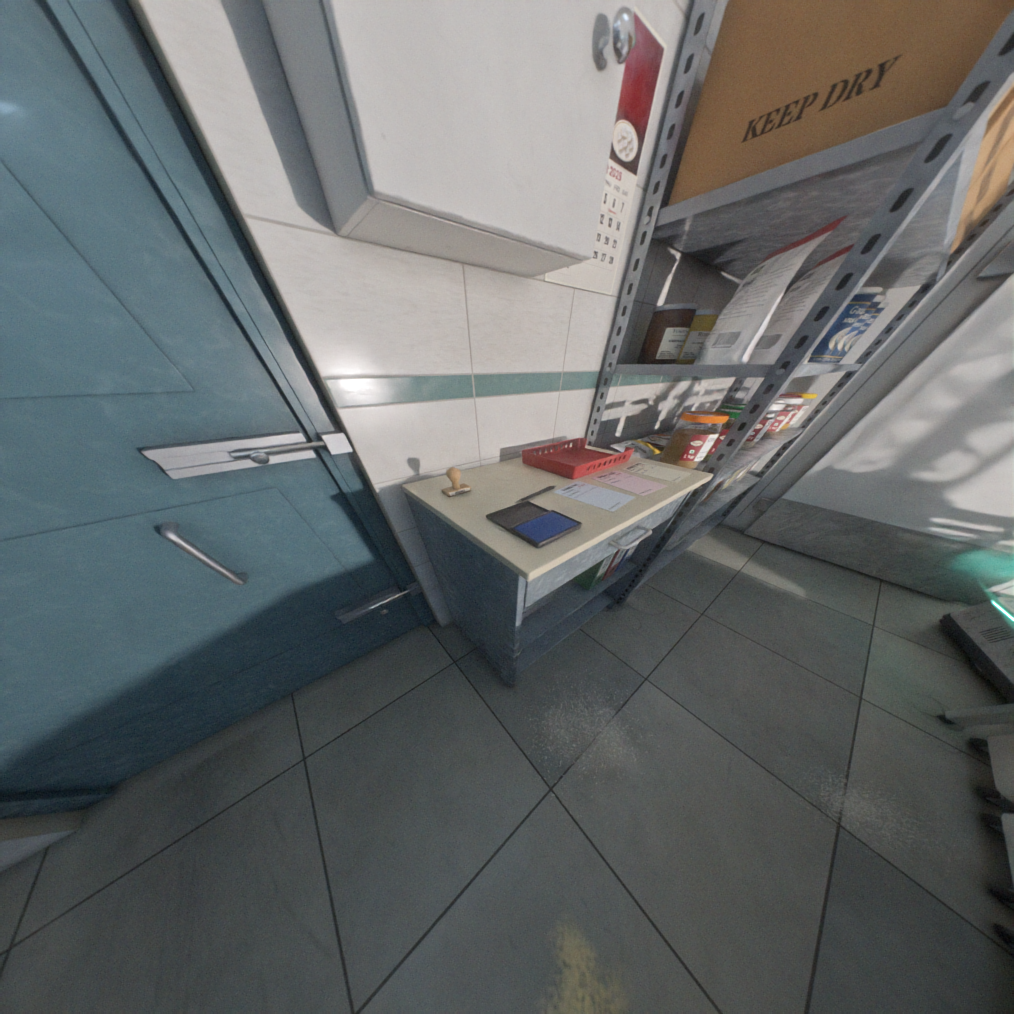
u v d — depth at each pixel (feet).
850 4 1.157
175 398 1.298
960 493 3.829
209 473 1.470
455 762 2.686
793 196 1.538
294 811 2.393
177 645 2.031
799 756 2.723
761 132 1.449
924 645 3.792
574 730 2.919
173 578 1.746
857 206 1.637
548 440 2.836
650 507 1.756
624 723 2.975
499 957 1.804
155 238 1.027
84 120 0.845
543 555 1.318
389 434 1.807
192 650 2.127
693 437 2.565
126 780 2.573
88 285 1.001
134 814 2.378
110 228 0.967
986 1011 1.651
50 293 0.969
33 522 1.273
